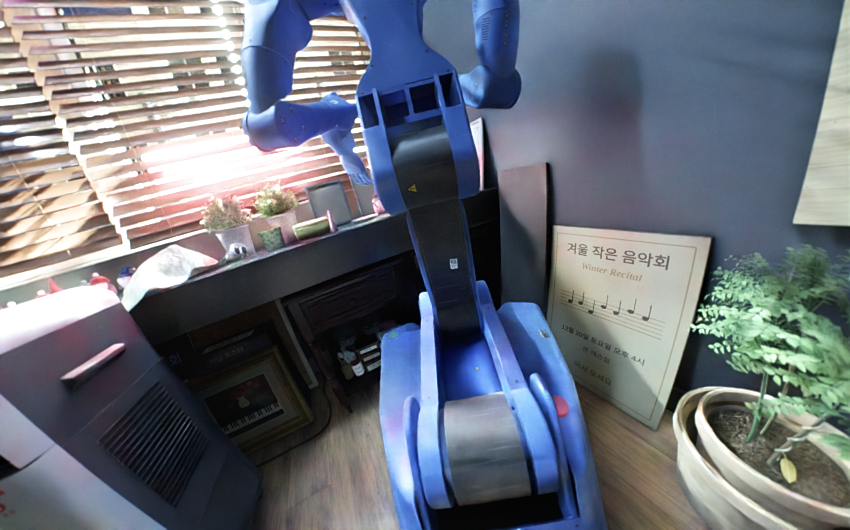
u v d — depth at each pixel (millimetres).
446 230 492
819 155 264
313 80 900
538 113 685
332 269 714
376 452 702
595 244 651
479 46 404
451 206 465
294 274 662
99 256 721
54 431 250
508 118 793
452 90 423
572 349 775
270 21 342
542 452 271
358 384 863
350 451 719
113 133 628
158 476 354
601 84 505
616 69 467
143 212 718
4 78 489
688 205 441
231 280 582
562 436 333
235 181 841
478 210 945
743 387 432
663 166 459
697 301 451
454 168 391
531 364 492
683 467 410
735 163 358
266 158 919
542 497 351
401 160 387
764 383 310
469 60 838
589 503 284
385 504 552
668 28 368
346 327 1096
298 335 1070
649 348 550
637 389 586
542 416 300
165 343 801
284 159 912
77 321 324
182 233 770
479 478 272
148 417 384
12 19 513
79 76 567
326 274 708
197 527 379
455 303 599
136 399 375
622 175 542
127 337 402
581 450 309
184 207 770
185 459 419
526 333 595
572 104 585
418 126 428
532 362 497
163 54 659
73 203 609
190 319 545
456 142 379
